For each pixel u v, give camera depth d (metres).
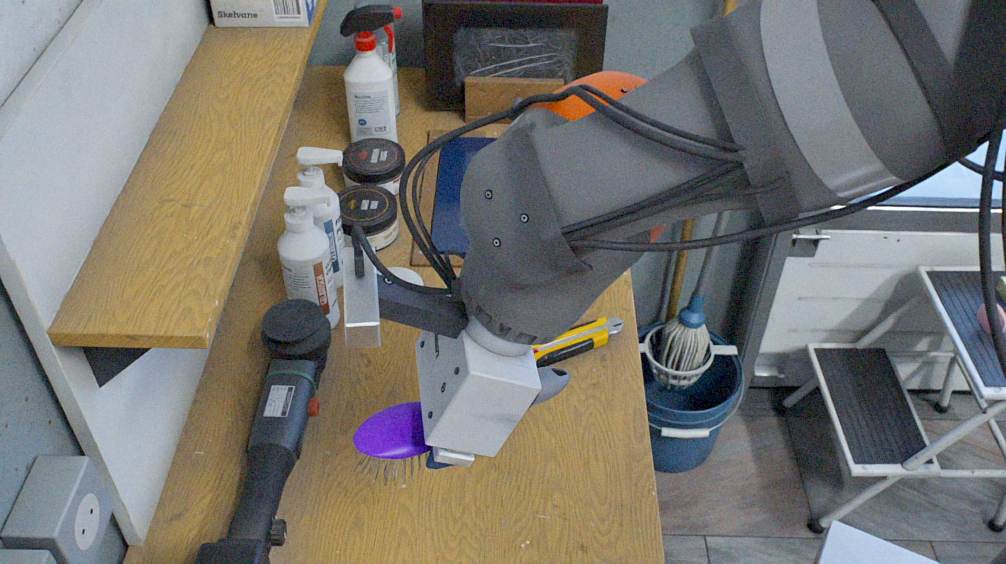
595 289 0.668
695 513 2.111
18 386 0.809
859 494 2.000
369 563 1.009
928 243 2.031
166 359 1.077
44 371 0.854
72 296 0.826
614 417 1.162
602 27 1.536
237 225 0.901
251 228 1.421
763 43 0.515
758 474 2.192
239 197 0.933
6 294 0.786
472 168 0.620
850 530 1.052
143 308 0.816
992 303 0.493
